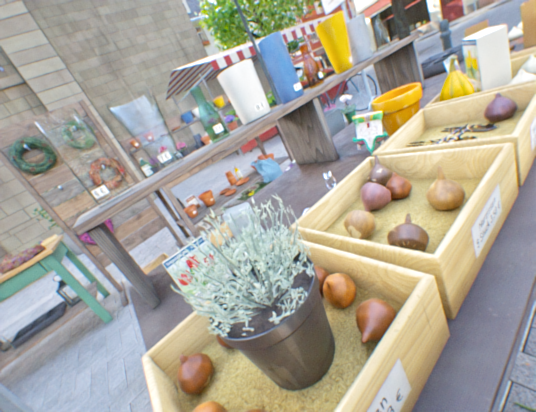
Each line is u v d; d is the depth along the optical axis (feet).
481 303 0.887
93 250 8.051
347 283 0.950
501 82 2.047
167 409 0.797
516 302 0.840
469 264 0.930
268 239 0.731
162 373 1.011
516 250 0.997
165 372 1.051
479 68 2.048
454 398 0.705
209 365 0.953
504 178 1.103
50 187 7.367
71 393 5.370
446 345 0.825
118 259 1.712
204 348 1.142
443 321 0.807
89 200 7.917
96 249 8.095
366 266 0.929
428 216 1.212
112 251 1.689
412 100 2.339
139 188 1.797
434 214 1.205
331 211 1.565
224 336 0.675
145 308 1.922
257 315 0.742
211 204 9.932
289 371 0.726
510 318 0.809
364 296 0.998
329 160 2.951
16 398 2.007
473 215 0.921
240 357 0.996
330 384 0.765
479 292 0.922
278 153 17.154
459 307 0.901
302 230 1.324
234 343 0.661
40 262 6.417
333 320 0.954
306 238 1.330
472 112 1.911
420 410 0.715
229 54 17.785
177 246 10.327
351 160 2.675
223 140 2.154
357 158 2.647
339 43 3.090
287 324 0.634
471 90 2.039
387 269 0.853
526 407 2.284
